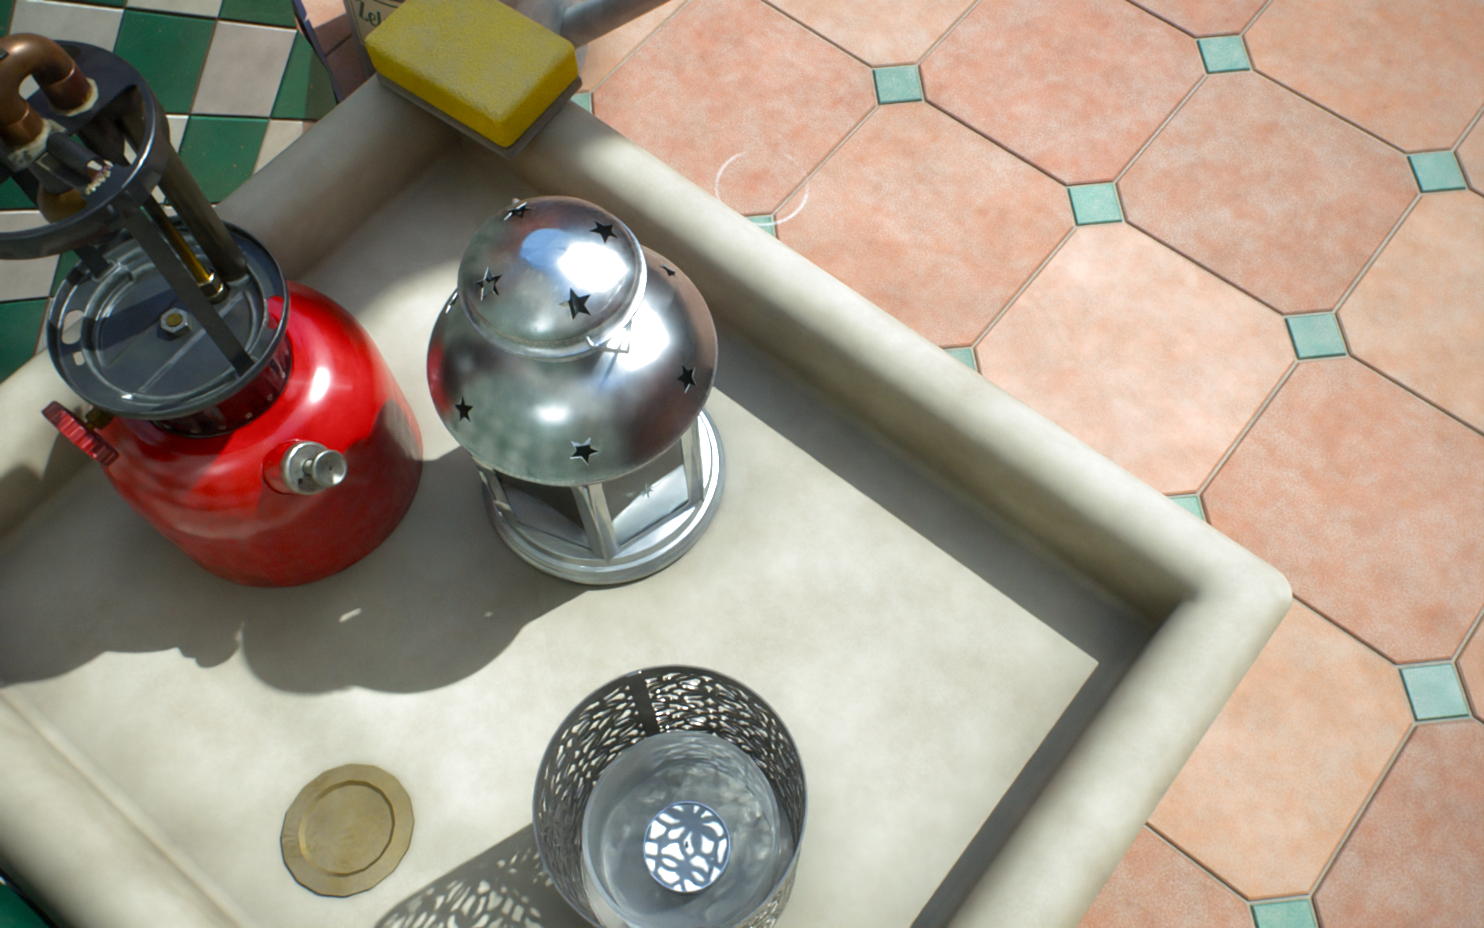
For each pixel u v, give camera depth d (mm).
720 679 497
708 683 508
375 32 691
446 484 677
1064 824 550
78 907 537
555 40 688
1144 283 1017
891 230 1039
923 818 604
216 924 554
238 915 586
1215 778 855
